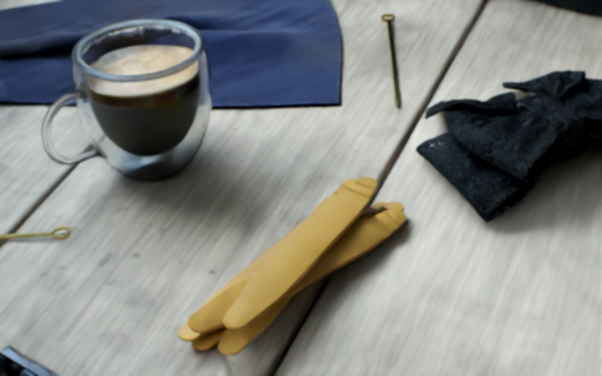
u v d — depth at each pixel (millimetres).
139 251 594
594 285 558
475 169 609
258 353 531
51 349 539
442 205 614
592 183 624
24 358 509
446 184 629
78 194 636
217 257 587
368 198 598
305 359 527
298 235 566
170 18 759
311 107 696
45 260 591
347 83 716
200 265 583
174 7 803
